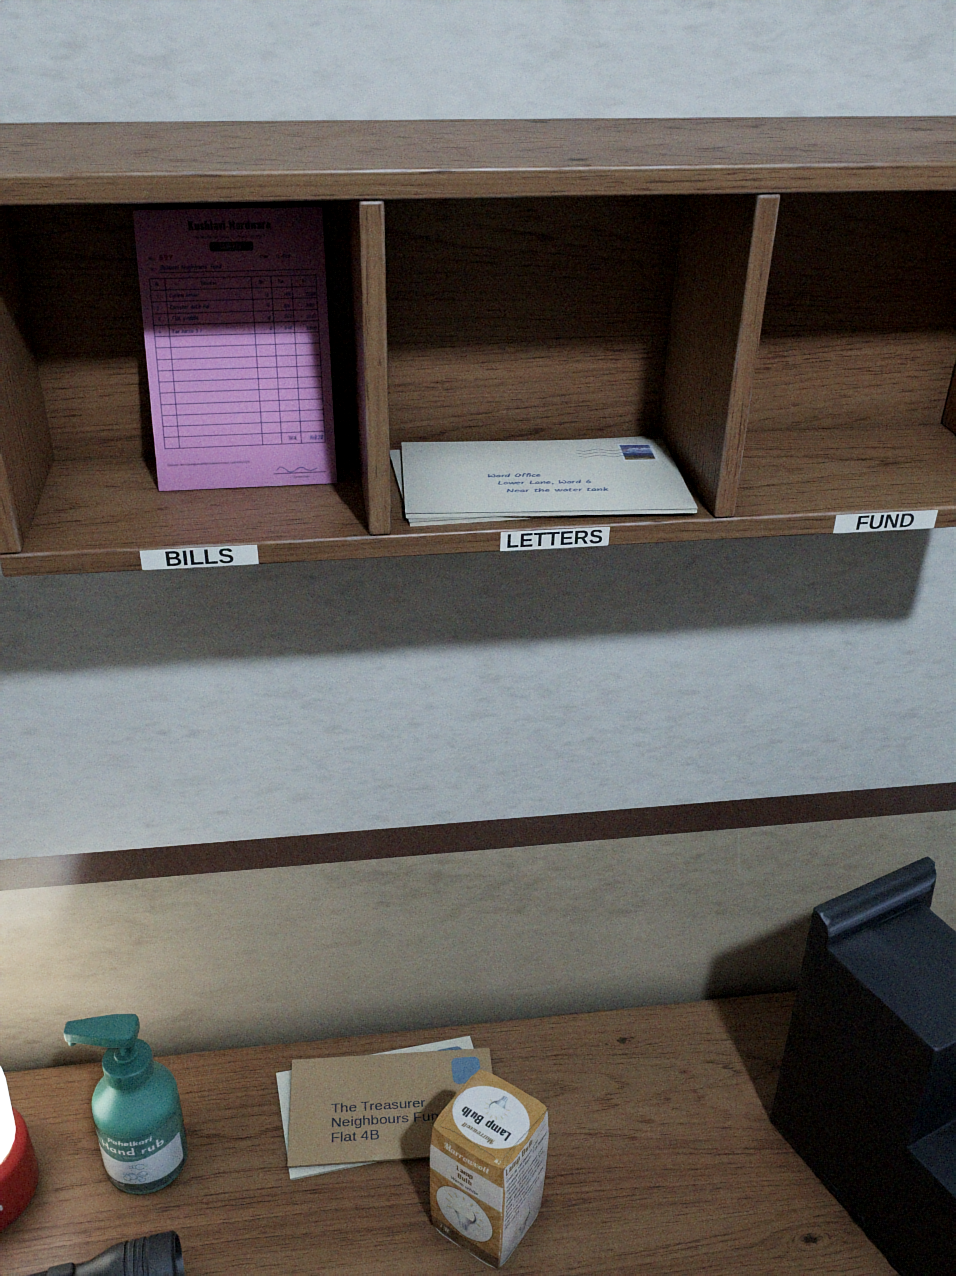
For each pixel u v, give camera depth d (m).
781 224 0.708
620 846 0.963
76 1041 0.831
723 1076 0.985
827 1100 0.872
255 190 0.547
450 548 0.657
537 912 0.989
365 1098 0.956
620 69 0.659
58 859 0.891
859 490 0.704
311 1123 0.936
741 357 0.622
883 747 0.946
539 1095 0.967
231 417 0.682
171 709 0.836
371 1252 0.856
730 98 0.675
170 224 0.652
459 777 0.903
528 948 1.009
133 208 0.654
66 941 0.934
